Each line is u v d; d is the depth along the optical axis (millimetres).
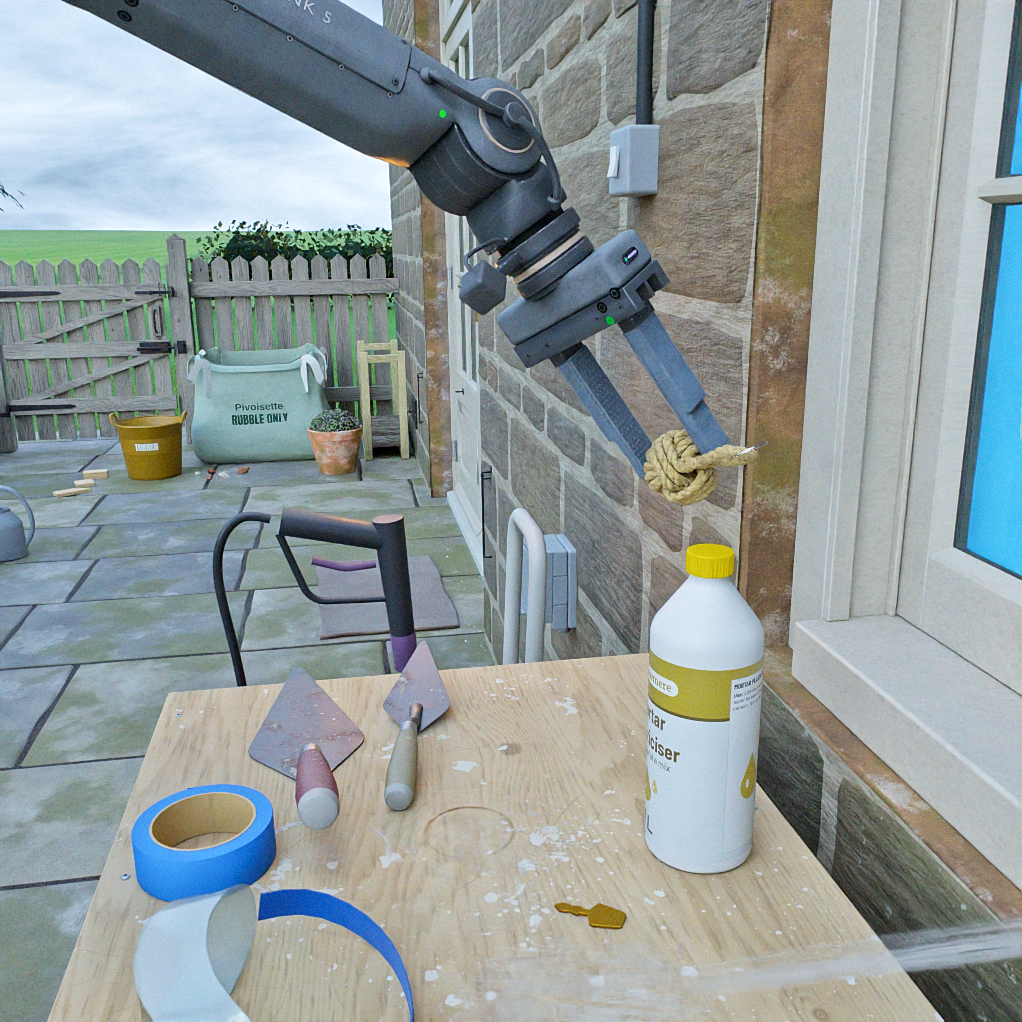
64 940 1766
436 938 678
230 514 4554
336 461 5270
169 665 2920
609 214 1408
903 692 812
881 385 918
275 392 5555
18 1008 1609
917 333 899
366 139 648
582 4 1501
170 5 564
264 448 5579
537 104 1855
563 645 1900
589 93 1480
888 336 906
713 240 1027
